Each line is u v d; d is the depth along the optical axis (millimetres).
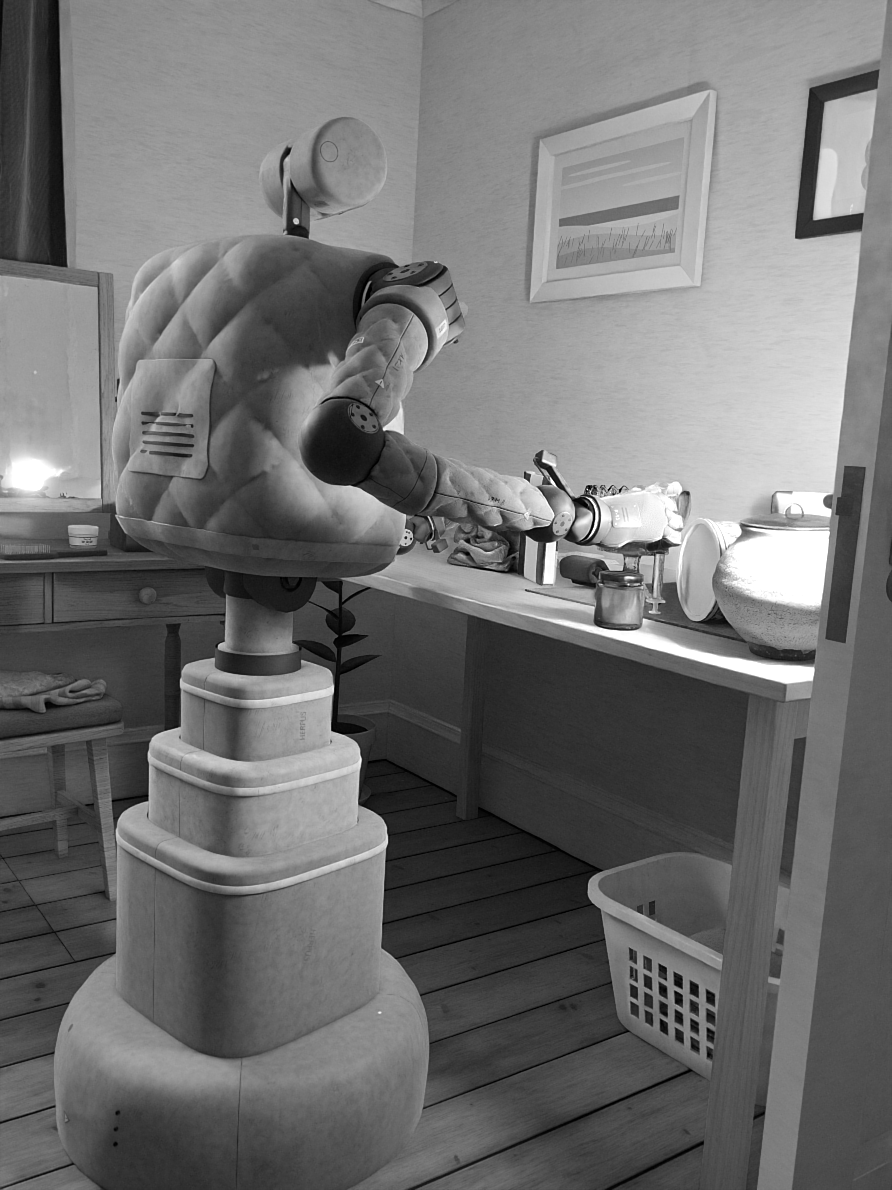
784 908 2009
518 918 2393
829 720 1095
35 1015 1901
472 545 2243
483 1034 1920
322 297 1362
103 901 2363
